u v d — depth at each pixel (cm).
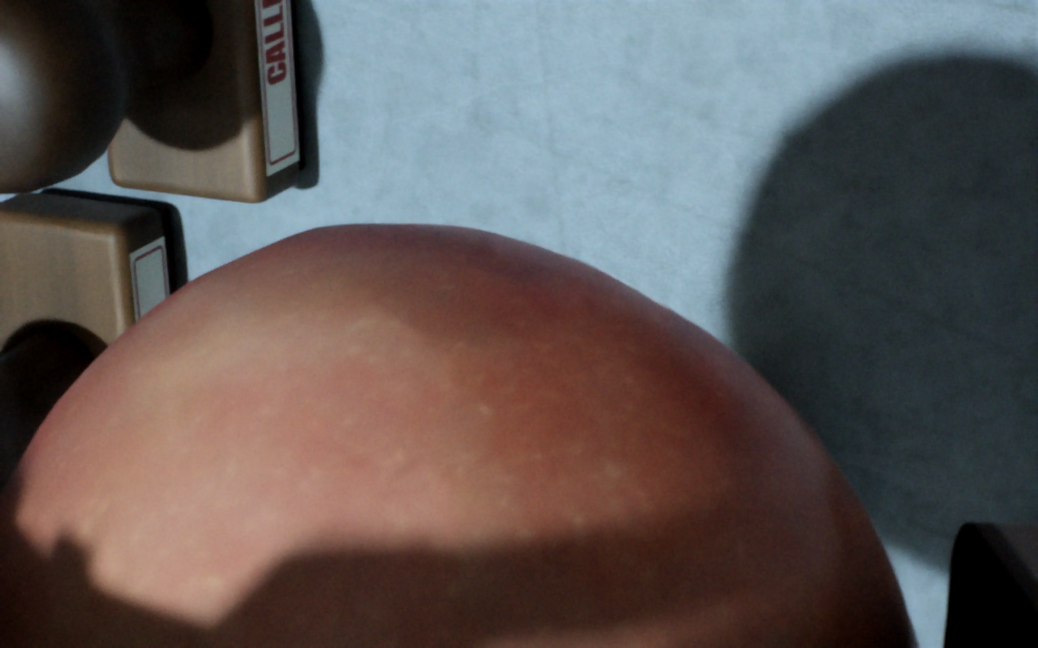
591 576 11.3
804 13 28.2
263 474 11.6
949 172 28.1
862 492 30.5
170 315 13.3
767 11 28.4
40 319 33.7
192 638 11.2
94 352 33.5
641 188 30.2
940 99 27.8
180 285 34.6
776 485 12.8
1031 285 28.2
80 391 13.3
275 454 11.7
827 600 12.4
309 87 32.0
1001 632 12.3
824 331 29.8
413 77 31.2
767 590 12.0
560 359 12.5
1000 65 27.3
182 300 13.5
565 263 14.1
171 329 13.1
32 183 26.5
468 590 11.1
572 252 31.1
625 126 30.0
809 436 13.9
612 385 12.5
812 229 29.3
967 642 13.1
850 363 29.8
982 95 27.5
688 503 12.0
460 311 12.7
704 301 30.5
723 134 29.3
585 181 30.6
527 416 12.0
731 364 14.0
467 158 31.3
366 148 32.0
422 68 31.0
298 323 12.5
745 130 29.2
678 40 29.1
